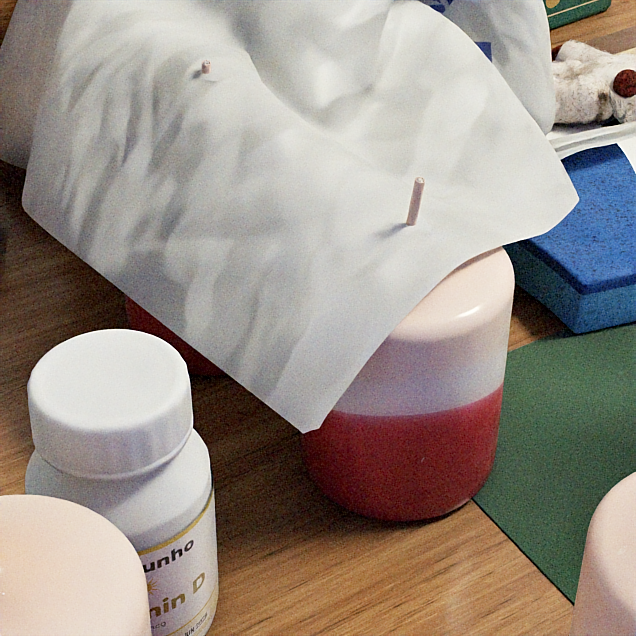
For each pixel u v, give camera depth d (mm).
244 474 464
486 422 434
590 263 521
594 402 497
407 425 416
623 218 545
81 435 341
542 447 477
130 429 341
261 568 431
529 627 415
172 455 356
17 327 526
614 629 319
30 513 328
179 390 352
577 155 584
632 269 518
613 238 534
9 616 299
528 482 463
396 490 435
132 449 345
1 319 530
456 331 397
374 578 428
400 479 431
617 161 580
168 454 355
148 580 370
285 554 436
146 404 347
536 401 496
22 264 560
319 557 435
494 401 433
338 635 411
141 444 346
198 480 370
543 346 522
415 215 405
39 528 322
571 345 523
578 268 518
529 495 458
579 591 341
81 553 317
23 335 523
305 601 421
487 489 460
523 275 545
